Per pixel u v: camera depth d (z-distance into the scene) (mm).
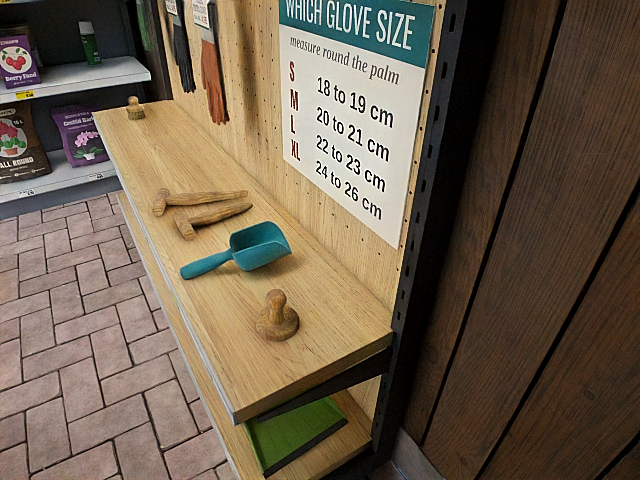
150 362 1262
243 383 623
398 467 1018
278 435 937
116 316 1412
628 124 370
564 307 488
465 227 589
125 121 1513
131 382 1200
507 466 660
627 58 353
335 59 660
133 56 2148
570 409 520
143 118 1540
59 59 1990
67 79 1774
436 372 757
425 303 688
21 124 1798
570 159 429
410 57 521
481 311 612
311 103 766
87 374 1216
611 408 468
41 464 991
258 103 984
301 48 737
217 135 1342
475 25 427
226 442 924
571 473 547
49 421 1087
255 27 877
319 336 703
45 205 1956
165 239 918
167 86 1691
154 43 1914
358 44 600
